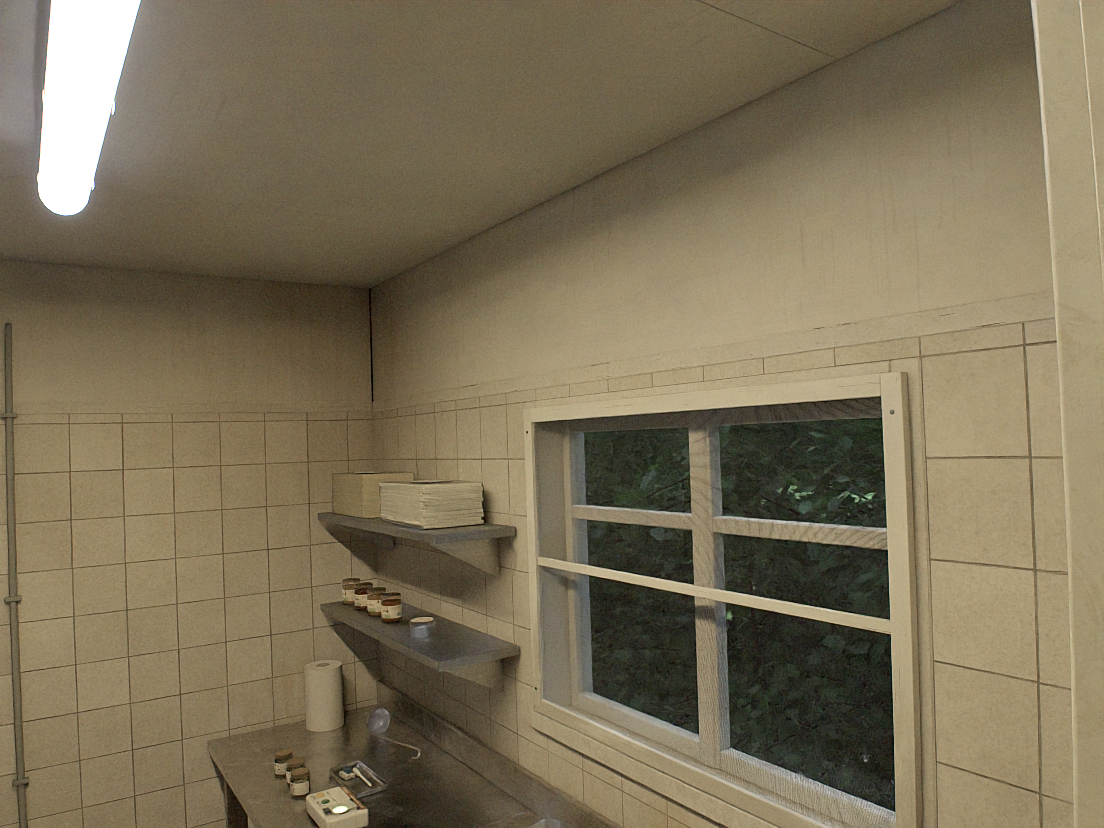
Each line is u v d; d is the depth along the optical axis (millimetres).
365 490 2455
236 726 2613
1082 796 380
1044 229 999
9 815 2229
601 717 1921
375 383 2929
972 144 1076
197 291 2611
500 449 2158
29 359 2324
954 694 1102
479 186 1825
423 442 2571
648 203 1646
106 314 2450
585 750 1815
